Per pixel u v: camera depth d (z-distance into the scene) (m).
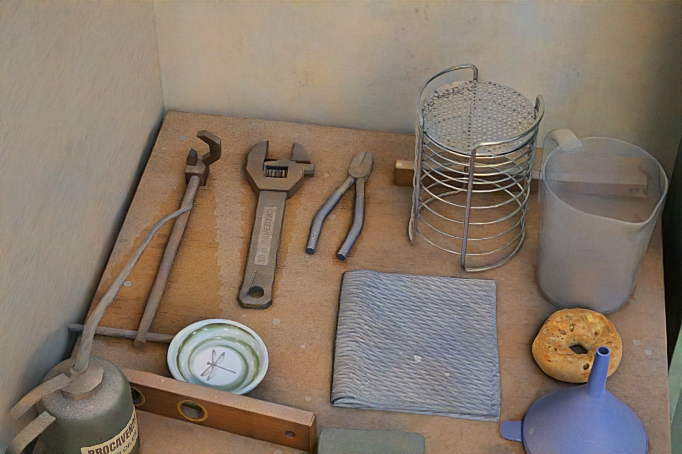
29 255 1.184
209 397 1.201
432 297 1.341
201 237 1.412
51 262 1.248
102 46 1.335
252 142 1.528
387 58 1.516
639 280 1.369
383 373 1.267
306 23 1.500
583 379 1.254
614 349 1.268
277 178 1.459
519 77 1.506
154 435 1.219
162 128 1.546
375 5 1.469
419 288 1.346
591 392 1.160
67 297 1.310
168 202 1.452
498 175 1.451
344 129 1.547
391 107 1.564
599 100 1.511
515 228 1.425
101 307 1.114
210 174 1.487
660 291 1.358
